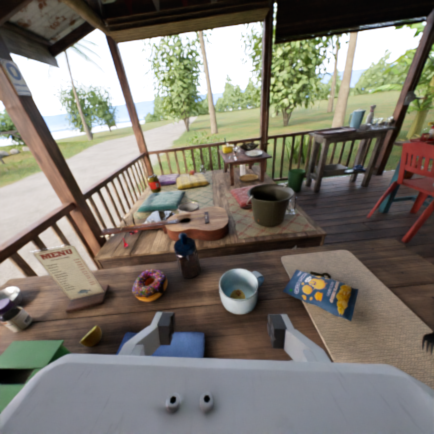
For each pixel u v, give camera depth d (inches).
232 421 2.92
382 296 18.31
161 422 2.93
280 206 47.87
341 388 3.33
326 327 16.46
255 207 51.01
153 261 50.90
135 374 3.65
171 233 51.09
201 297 20.82
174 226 52.07
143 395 3.30
